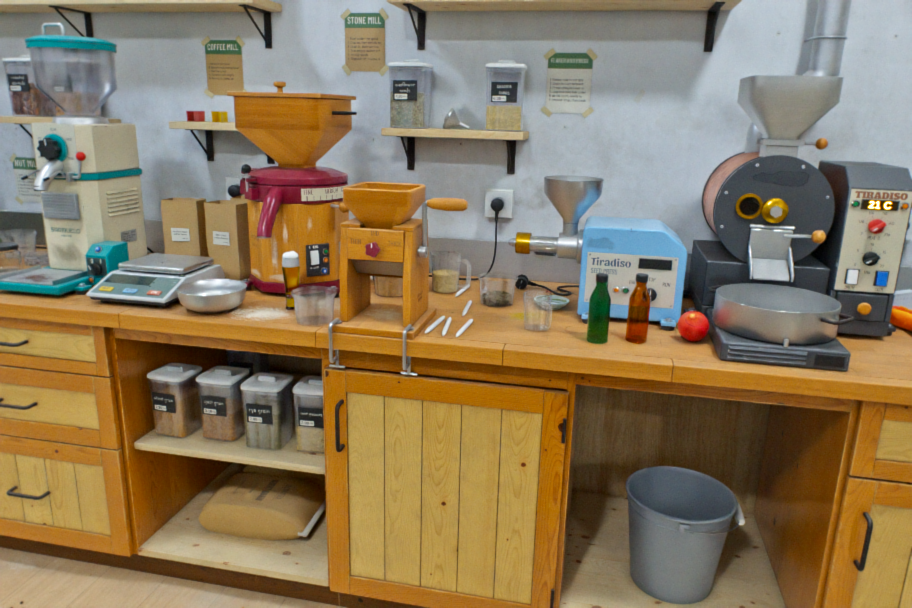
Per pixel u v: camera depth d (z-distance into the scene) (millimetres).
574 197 1755
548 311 1881
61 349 1868
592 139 2087
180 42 2281
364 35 2149
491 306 1915
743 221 1721
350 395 1719
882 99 1902
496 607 1779
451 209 1605
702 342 1654
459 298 1989
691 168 2049
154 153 2402
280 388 1886
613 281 1764
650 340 1659
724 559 2027
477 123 2146
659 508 2015
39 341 1877
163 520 2120
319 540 2068
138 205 2167
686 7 1889
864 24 1866
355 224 1628
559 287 2132
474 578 1778
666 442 2266
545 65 2062
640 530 1830
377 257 1627
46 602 1957
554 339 1649
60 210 1986
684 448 2258
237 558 1976
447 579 1796
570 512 2246
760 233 1708
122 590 2013
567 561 2000
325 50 2187
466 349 1590
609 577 1935
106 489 1951
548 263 2196
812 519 1681
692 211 2079
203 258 2006
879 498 1504
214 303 1735
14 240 2597
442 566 1789
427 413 1687
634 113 2044
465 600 1794
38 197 2542
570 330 1720
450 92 2139
